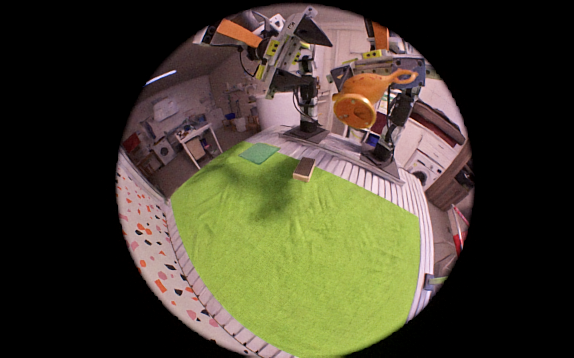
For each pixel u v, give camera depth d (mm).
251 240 249
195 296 108
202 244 219
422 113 550
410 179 408
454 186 612
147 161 1577
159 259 97
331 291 162
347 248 232
